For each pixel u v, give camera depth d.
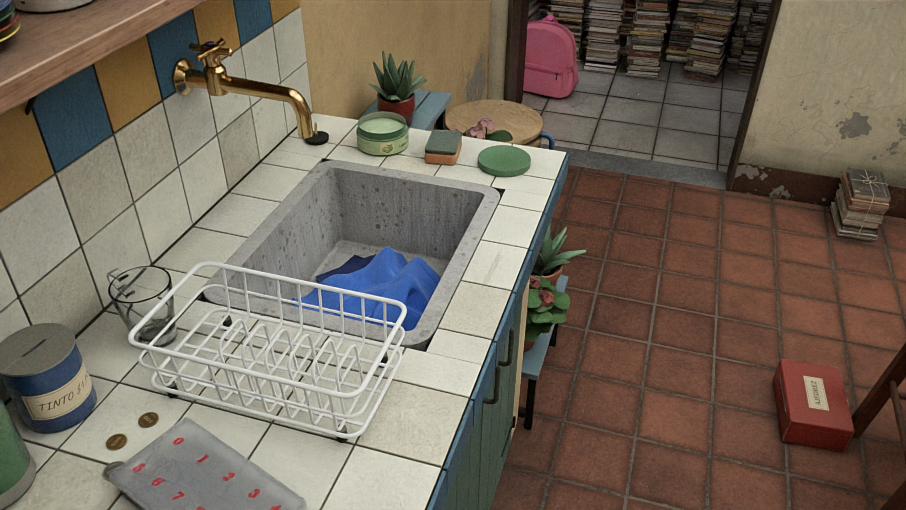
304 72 1.564
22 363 0.870
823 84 2.786
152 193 1.159
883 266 2.727
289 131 1.549
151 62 1.102
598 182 3.178
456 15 2.560
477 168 1.450
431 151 1.444
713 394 2.214
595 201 3.058
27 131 0.909
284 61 1.475
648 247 2.805
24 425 0.930
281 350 1.041
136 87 1.081
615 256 2.757
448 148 1.448
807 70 2.774
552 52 3.701
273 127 1.482
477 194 1.381
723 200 3.075
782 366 2.187
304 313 1.101
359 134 1.481
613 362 2.316
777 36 2.738
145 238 1.164
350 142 1.529
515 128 2.312
